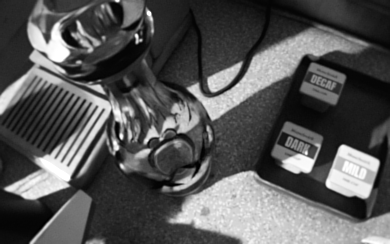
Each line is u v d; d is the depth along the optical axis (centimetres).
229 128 43.2
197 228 38.6
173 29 44.9
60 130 41.7
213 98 45.3
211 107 44.8
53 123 42.2
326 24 47.5
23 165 44.7
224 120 43.8
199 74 46.4
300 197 36.0
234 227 38.1
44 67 47.2
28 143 41.5
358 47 45.9
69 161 39.7
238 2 51.9
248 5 51.5
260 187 39.6
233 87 45.6
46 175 43.7
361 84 42.9
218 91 45.0
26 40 23.4
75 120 42.0
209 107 44.8
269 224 37.7
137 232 39.2
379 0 40.5
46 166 40.6
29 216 34.8
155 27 40.2
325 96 38.2
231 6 51.7
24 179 43.8
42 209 38.3
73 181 39.3
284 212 38.1
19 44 23.0
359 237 35.7
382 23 41.8
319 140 36.1
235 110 44.2
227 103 44.7
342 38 46.9
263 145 41.7
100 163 41.7
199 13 51.9
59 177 40.1
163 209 40.0
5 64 22.5
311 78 39.4
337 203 37.4
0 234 29.7
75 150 40.2
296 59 46.3
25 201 36.6
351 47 46.1
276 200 38.8
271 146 41.2
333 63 42.2
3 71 22.6
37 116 43.0
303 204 38.2
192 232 38.4
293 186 38.9
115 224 39.9
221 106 44.7
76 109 42.6
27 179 43.8
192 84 46.6
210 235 38.1
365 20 43.0
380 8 40.6
